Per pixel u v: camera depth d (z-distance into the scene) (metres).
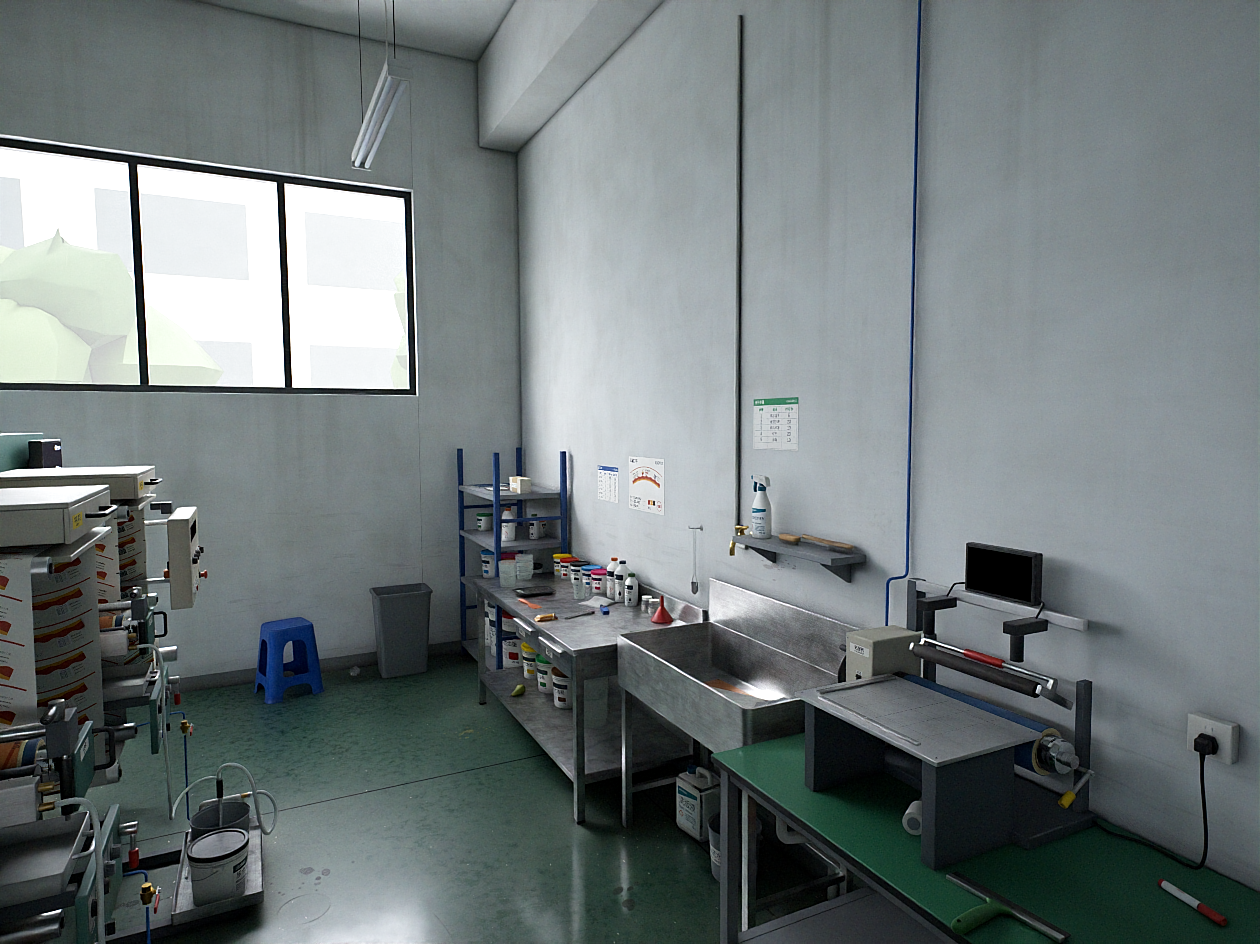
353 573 5.564
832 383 2.804
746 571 3.339
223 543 5.179
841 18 2.702
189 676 5.136
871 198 2.600
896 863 1.746
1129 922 1.545
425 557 5.790
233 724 4.570
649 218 4.026
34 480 2.859
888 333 2.551
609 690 4.529
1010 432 2.155
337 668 5.551
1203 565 1.733
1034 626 1.931
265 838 3.313
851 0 2.656
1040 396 2.070
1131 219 1.846
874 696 2.071
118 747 2.856
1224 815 1.716
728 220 3.370
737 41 3.230
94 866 1.690
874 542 2.642
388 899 2.882
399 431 5.650
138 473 3.029
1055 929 1.509
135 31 4.802
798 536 2.891
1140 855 1.781
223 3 4.958
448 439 5.815
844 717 1.931
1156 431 1.811
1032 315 2.084
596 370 4.712
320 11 5.049
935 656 2.161
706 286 3.550
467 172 5.763
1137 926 1.533
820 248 2.838
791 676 3.031
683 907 2.822
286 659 5.397
